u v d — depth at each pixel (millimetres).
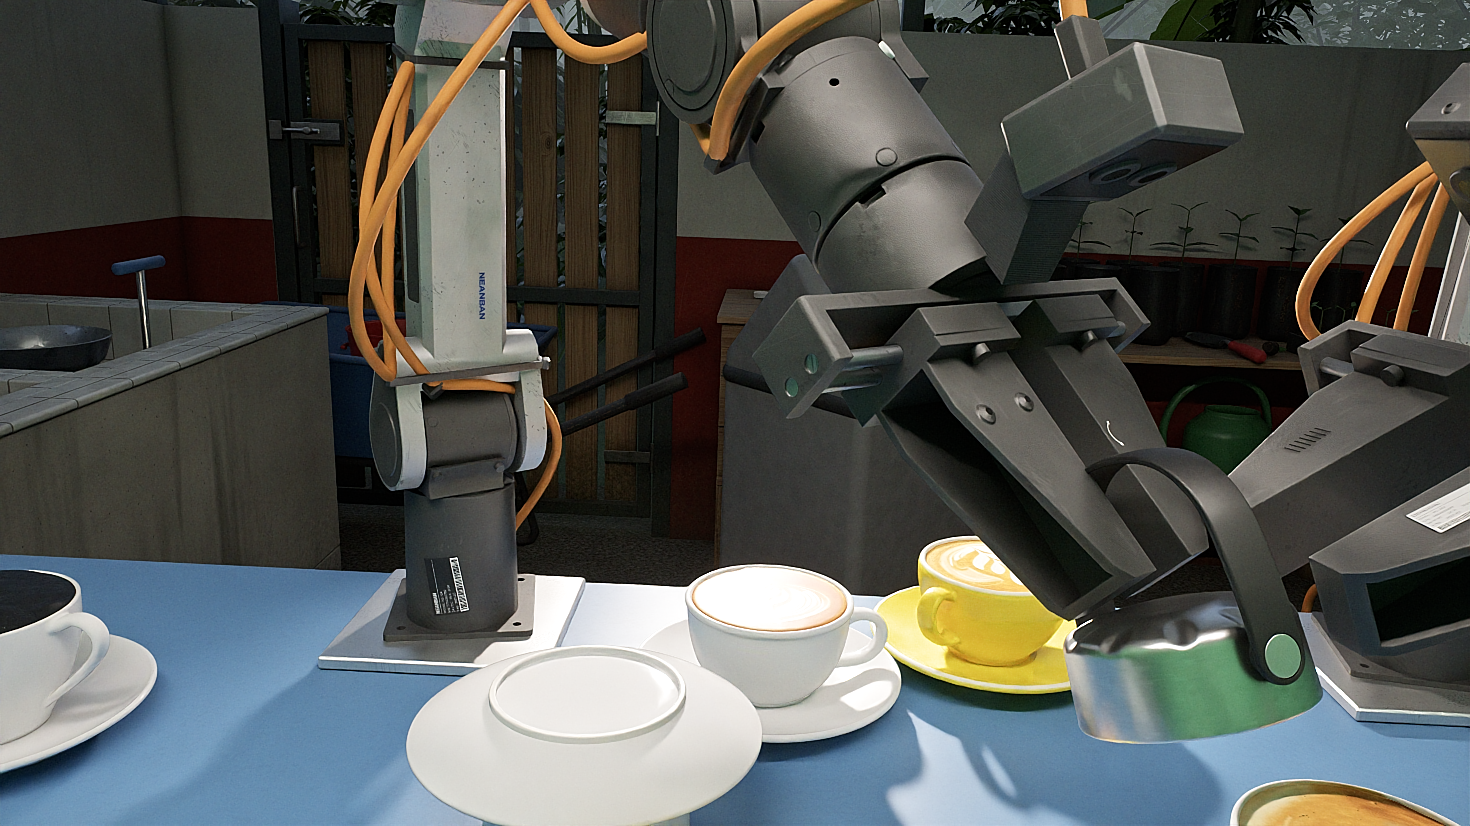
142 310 1586
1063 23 273
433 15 565
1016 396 290
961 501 288
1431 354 301
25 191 2129
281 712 584
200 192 2679
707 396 2756
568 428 2199
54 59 2196
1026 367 319
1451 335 602
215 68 2603
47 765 528
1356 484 291
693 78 359
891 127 319
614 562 2683
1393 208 2576
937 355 281
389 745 556
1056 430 290
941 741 580
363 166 2689
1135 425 312
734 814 510
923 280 301
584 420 2190
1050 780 548
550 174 2676
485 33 460
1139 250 2624
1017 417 285
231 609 705
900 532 1869
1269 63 2506
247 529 1654
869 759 560
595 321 2764
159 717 574
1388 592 263
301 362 1818
